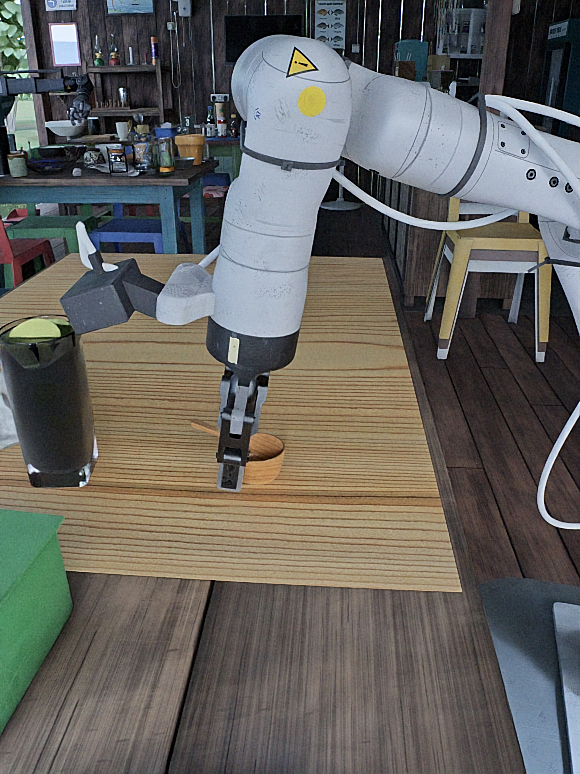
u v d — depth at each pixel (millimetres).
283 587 448
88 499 541
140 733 343
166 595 441
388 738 341
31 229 3104
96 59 5519
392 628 414
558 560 1532
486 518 1686
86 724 348
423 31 5486
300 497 546
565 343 2841
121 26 5637
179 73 5787
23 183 2482
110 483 564
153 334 900
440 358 2673
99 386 745
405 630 412
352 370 788
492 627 966
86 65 5467
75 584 449
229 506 534
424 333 2947
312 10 5477
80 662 387
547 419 2189
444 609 429
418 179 454
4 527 385
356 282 1138
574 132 5179
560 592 1032
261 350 475
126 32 5656
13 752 330
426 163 438
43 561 376
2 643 334
